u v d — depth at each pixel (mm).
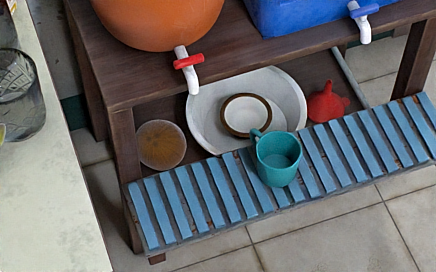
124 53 1499
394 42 2206
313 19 1503
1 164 1184
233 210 1615
